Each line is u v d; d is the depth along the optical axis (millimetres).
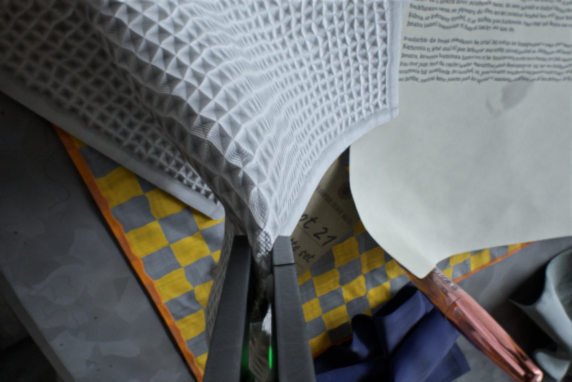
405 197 312
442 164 314
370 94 262
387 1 240
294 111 217
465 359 429
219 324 76
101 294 264
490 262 382
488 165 330
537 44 298
